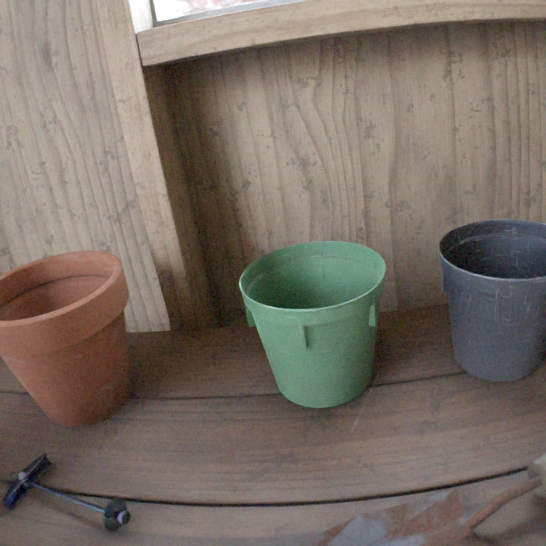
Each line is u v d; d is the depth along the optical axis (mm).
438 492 270
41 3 536
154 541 270
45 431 398
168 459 352
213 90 551
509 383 356
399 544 233
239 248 614
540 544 200
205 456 351
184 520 288
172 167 533
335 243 446
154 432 387
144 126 483
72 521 289
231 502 302
